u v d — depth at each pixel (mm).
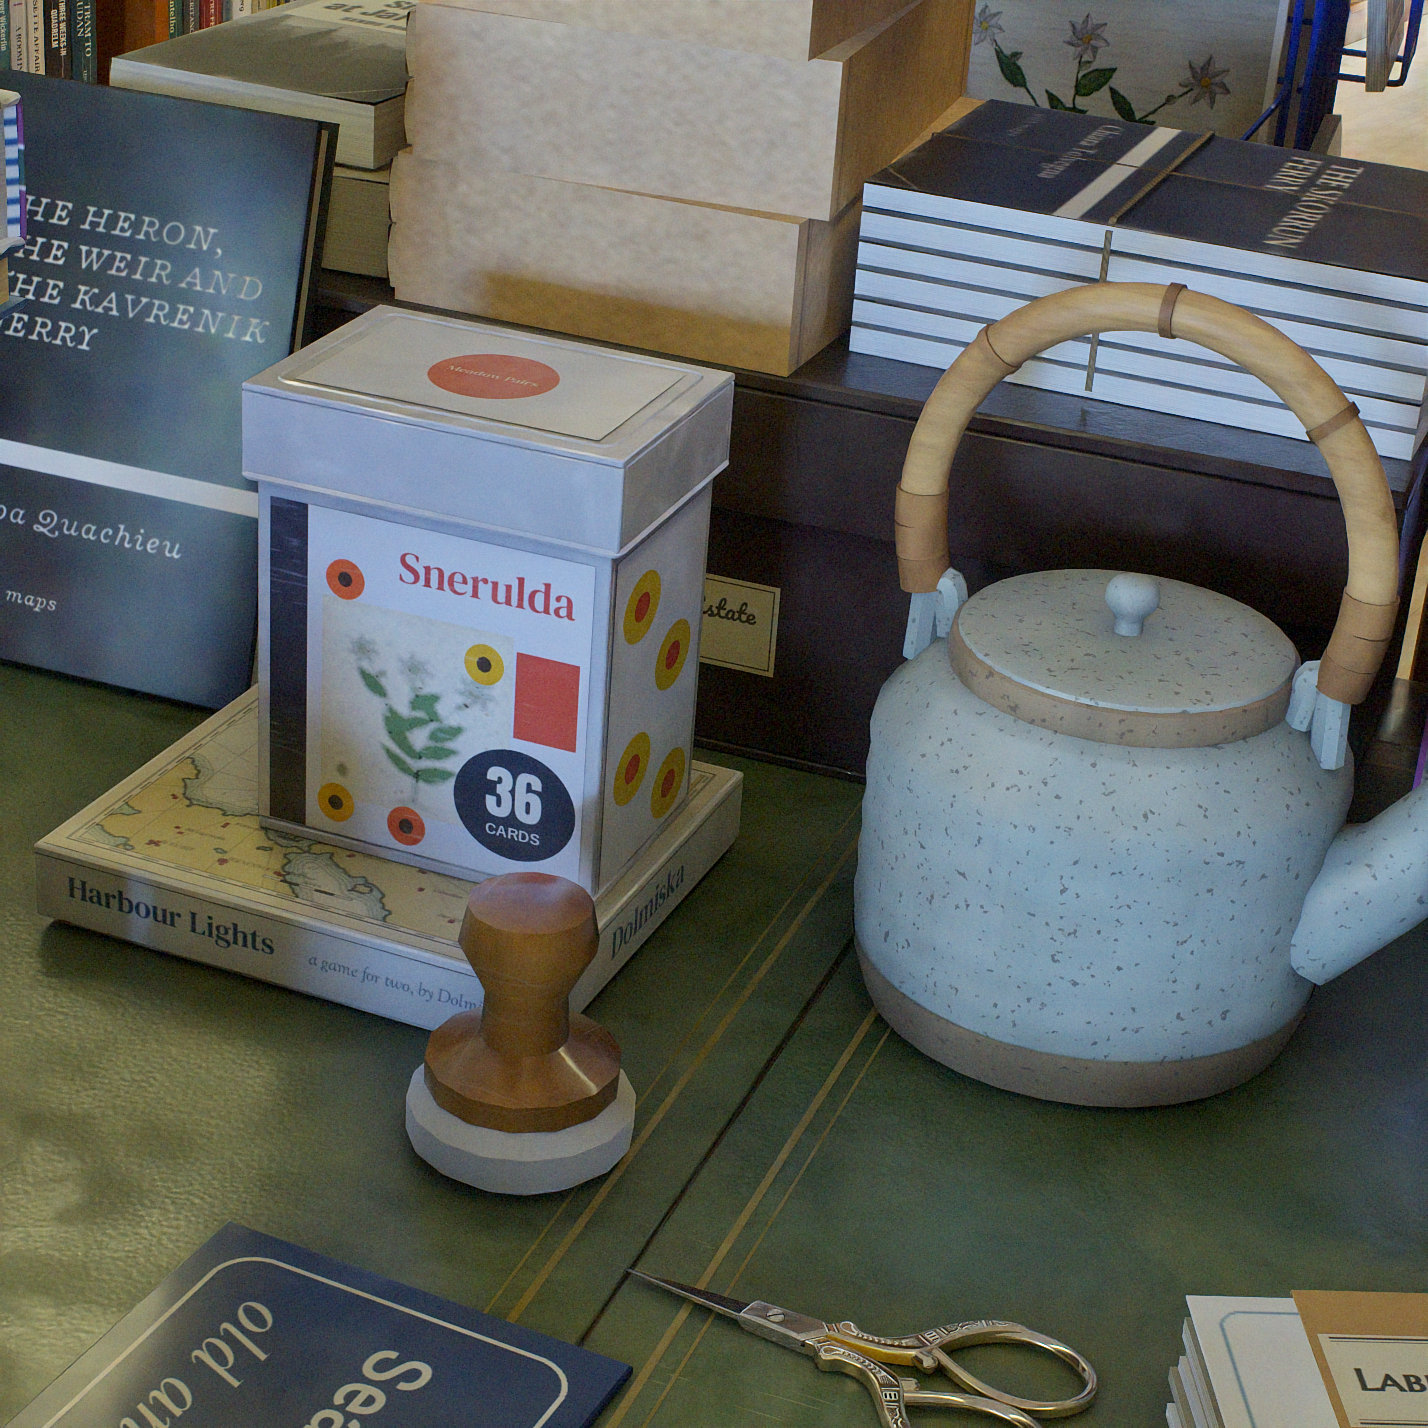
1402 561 819
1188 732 705
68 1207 671
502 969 668
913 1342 641
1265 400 824
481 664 742
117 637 910
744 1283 663
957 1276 671
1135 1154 722
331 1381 617
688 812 815
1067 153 893
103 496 905
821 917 819
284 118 867
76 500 908
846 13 829
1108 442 815
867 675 879
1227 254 812
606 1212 684
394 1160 698
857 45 829
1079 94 1380
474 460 716
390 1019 755
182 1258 657
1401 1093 756
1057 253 831
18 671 927
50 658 919
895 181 847
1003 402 836
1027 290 839
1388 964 817
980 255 840
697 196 838
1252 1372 597
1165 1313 664
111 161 887
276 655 765
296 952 752
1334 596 809
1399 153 4834
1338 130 1478
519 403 731
